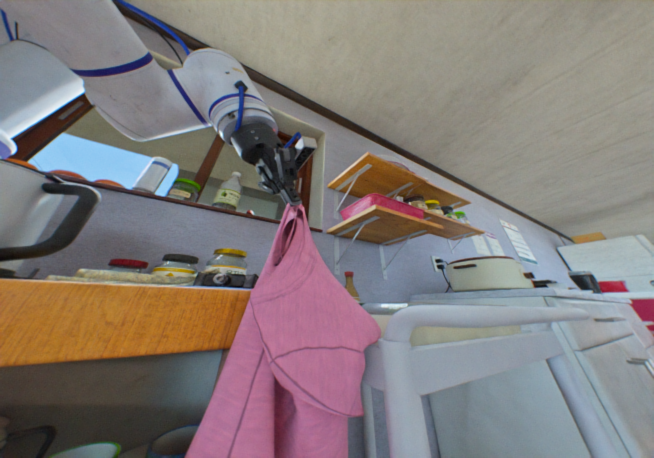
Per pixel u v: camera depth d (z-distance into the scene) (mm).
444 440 683
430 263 1187
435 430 720
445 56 1052
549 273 2236
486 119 1400
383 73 1130
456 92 1227
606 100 1268
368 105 1309
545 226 3144
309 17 915
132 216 569
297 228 288
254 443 138
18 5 200
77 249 484
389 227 821
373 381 188
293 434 167
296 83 1184
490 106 1310
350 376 168
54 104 465
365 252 962
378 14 904
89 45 234
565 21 922
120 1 285
